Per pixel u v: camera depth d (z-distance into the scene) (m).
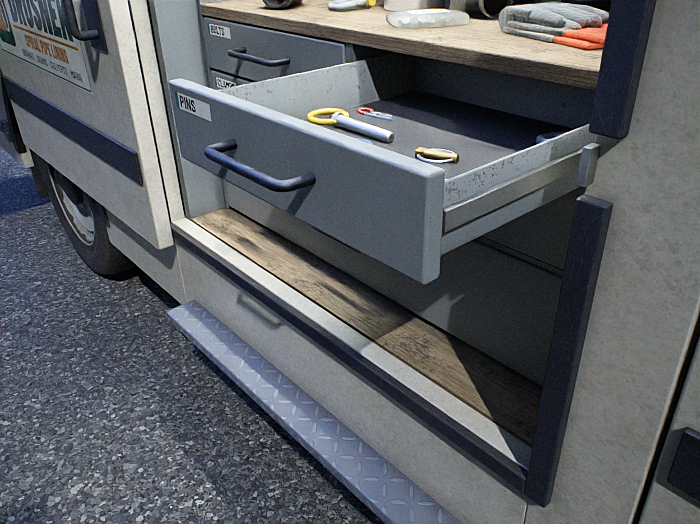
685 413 0.559
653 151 0.498
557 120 0.832
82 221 2.251
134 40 1.157
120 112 1.250
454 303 0.936
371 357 0.946
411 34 0.848
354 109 0.921
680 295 0.523
